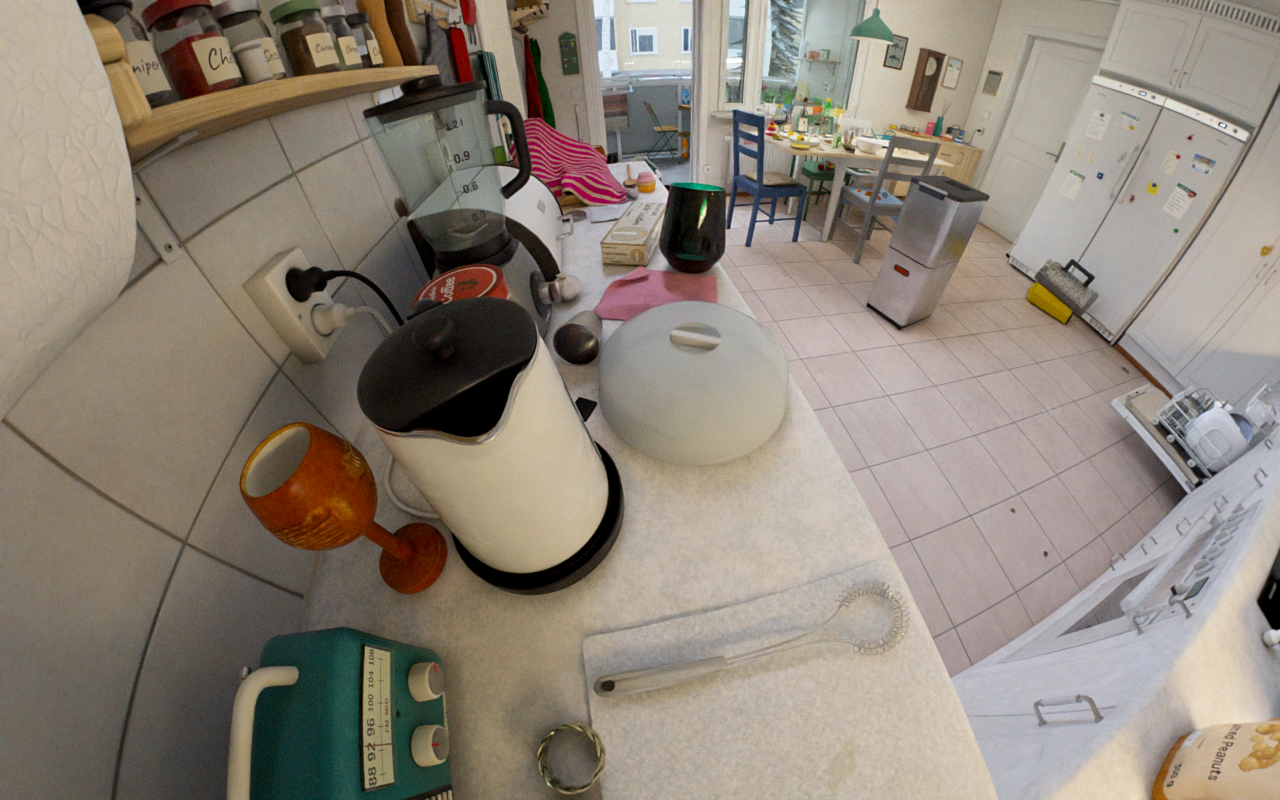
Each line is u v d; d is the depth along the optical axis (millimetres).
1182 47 793
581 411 400
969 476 1331
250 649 203
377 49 371
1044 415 1527
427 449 177
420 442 173
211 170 207
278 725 124
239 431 248
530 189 708
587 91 2579
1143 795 121
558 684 258
